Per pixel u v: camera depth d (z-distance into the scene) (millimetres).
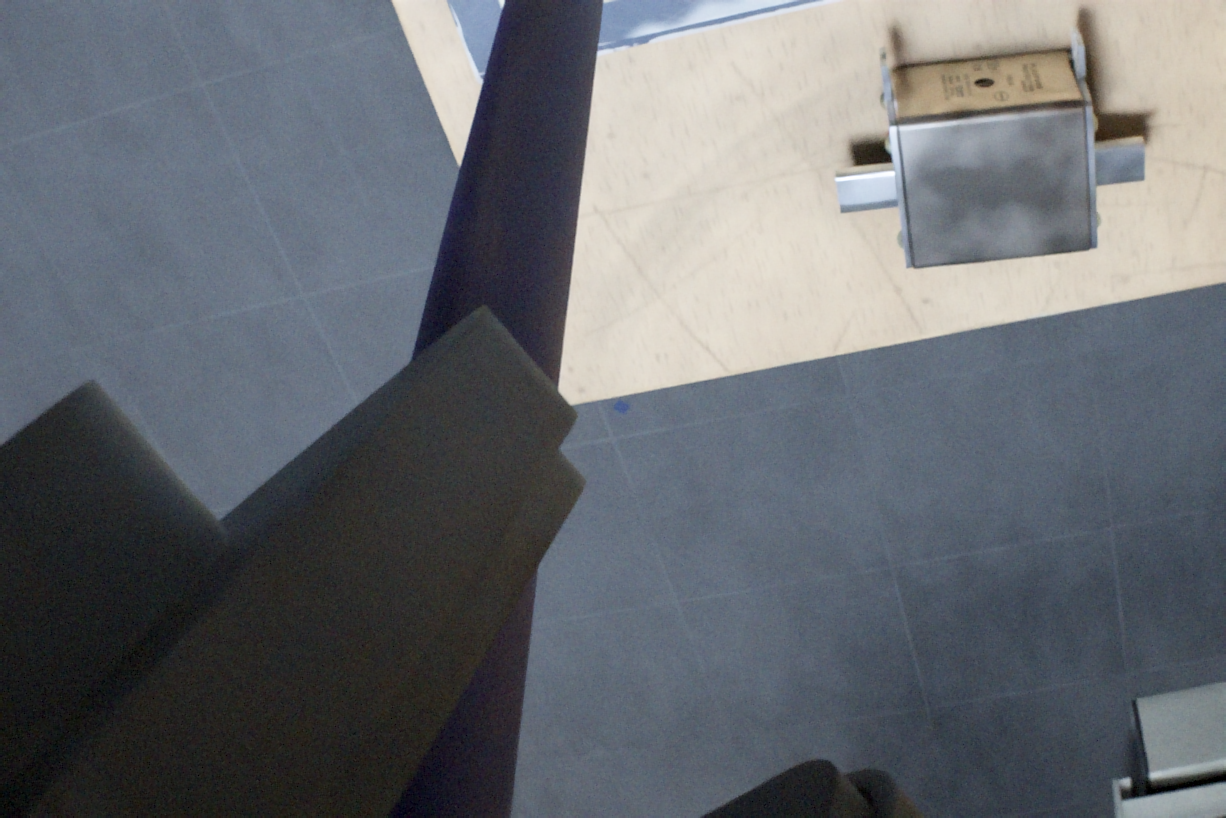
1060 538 1547
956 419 1464
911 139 381
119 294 1453
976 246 399
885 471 1511
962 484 1513
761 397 1467
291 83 1299
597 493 1559
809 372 1445
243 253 1413
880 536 1564
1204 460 1470
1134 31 387
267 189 1368
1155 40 388
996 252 399
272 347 1478
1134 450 1469
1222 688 1656
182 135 1339
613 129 420
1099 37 389
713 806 1861
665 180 429
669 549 1598
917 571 1591
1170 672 1659
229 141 1339
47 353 1506
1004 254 399
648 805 1870
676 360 467
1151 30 386
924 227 396
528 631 69
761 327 457
